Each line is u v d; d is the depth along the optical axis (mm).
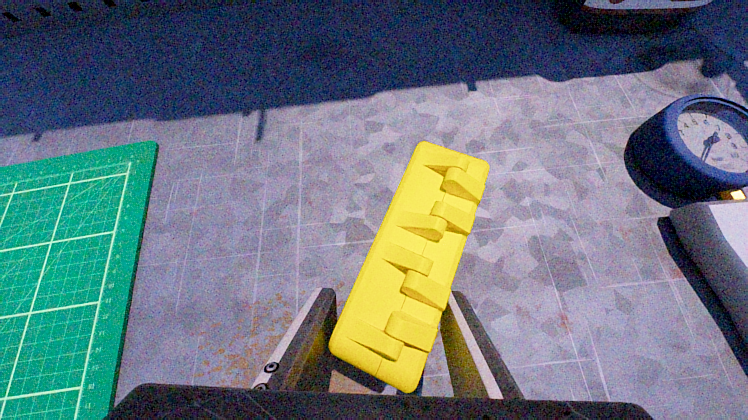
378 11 268
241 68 249
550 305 160
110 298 173
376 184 197
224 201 199
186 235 190
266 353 158
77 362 160
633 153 194
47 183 210
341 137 214
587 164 193
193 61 257
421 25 257
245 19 276
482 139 206
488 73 230
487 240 177
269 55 253
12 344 166
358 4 274
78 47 276
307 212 191
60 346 164
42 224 197
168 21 282
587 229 176
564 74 225
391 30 256
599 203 182
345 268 175
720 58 222
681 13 215
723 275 146
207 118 229
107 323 167
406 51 245
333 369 154
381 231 103
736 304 144
